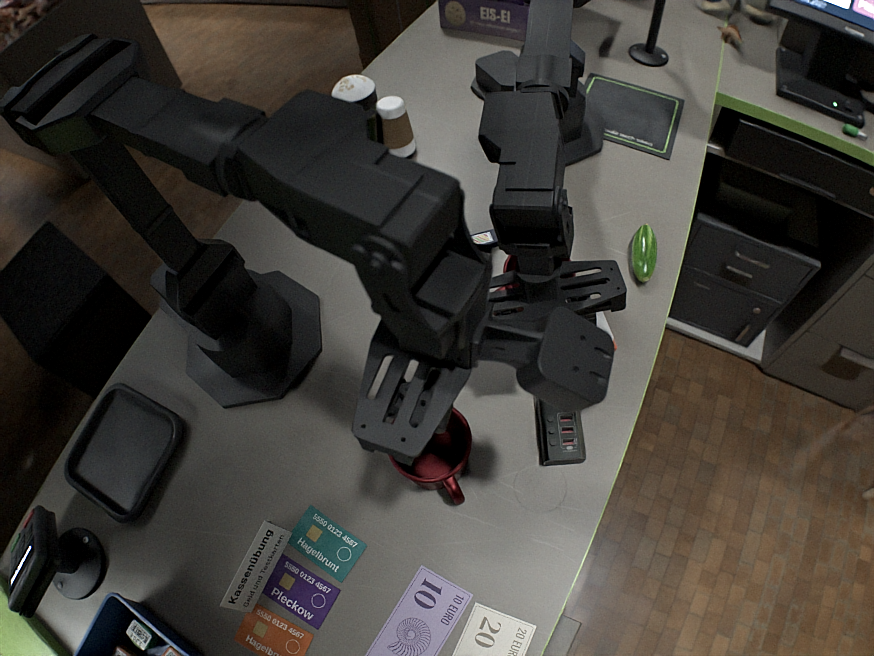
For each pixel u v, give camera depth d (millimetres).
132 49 291
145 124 255
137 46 295
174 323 715
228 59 2891
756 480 1384
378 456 590
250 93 2635
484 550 525
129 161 408
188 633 497
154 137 249
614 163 787
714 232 1244
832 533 1259
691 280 1444
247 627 499
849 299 1091
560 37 392
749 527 1318
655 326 637
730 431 1473
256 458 601
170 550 549
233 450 608
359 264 221
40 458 1647
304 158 219
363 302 698
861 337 1163
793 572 1226
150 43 2431
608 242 709
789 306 1418
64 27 1921
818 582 1196
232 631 498
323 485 578
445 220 224
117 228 2215
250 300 615
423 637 482
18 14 1841
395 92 933
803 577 1213
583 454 542
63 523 571
